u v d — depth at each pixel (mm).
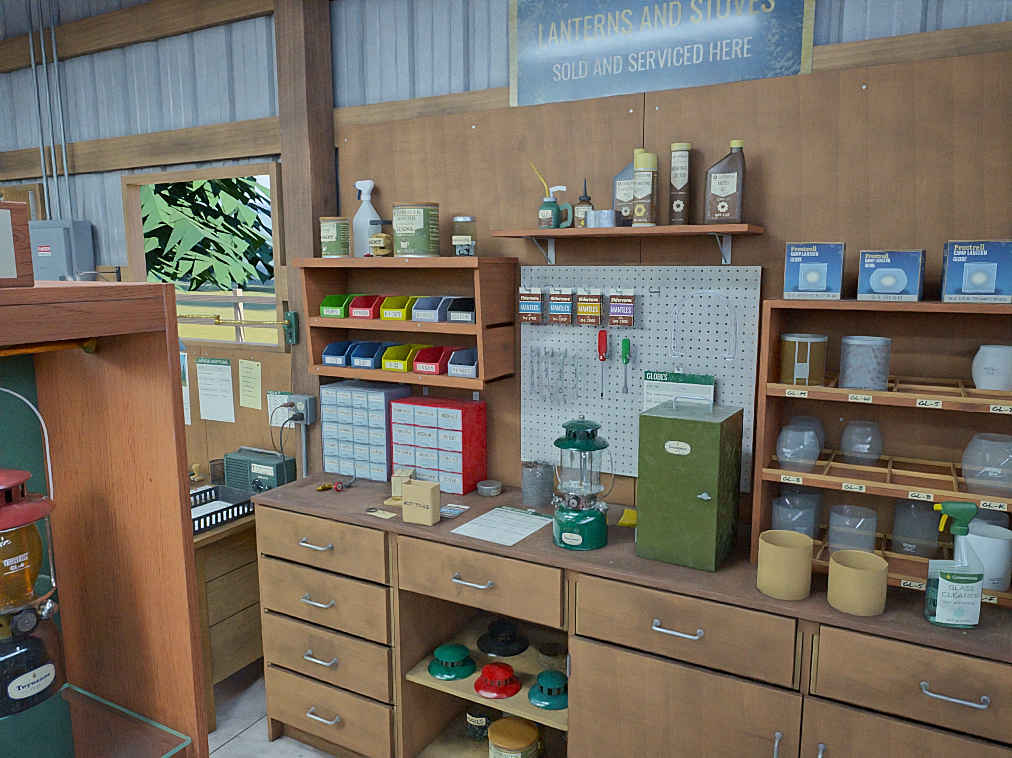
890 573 1791
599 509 2068
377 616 2314
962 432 1930
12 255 833
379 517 2313
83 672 1206
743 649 1764
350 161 2754
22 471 959
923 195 1898
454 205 2566
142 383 1029
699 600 1800
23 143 3794
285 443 2843
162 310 982
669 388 2234
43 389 1148
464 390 2654
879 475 1875
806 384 1844
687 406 2033
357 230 2678
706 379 2176
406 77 2645
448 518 2303
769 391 1867
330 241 2562
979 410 1655
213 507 2899
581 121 2306
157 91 3279
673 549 1943
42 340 850
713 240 2165
